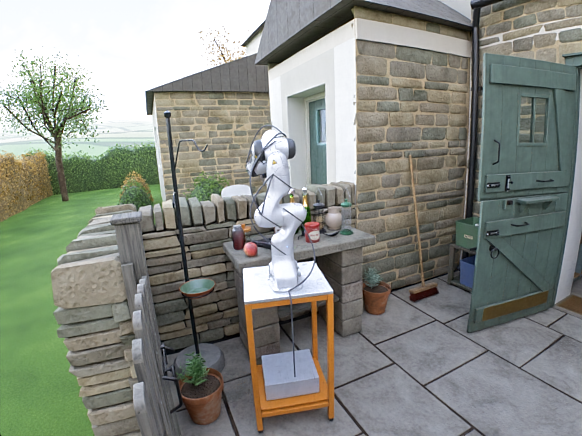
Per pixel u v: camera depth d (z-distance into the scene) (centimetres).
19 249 457.9
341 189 263.1
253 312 200.2
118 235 110.8
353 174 270.5
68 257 114.7
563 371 178.0
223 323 238.7
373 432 153.6
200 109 567.6
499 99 197.9
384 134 270.7
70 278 106.0
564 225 237.1
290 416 167.0
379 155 272.1
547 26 226.7
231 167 611.6
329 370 154.5
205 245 221.9
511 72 193.4
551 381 171.8
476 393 172.3
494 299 228.6
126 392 123.2
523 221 217.5
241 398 181.0
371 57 251.7
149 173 1218.5
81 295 108.5
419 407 167.2
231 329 243.2
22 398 163.5
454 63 290.9
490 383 178.6
